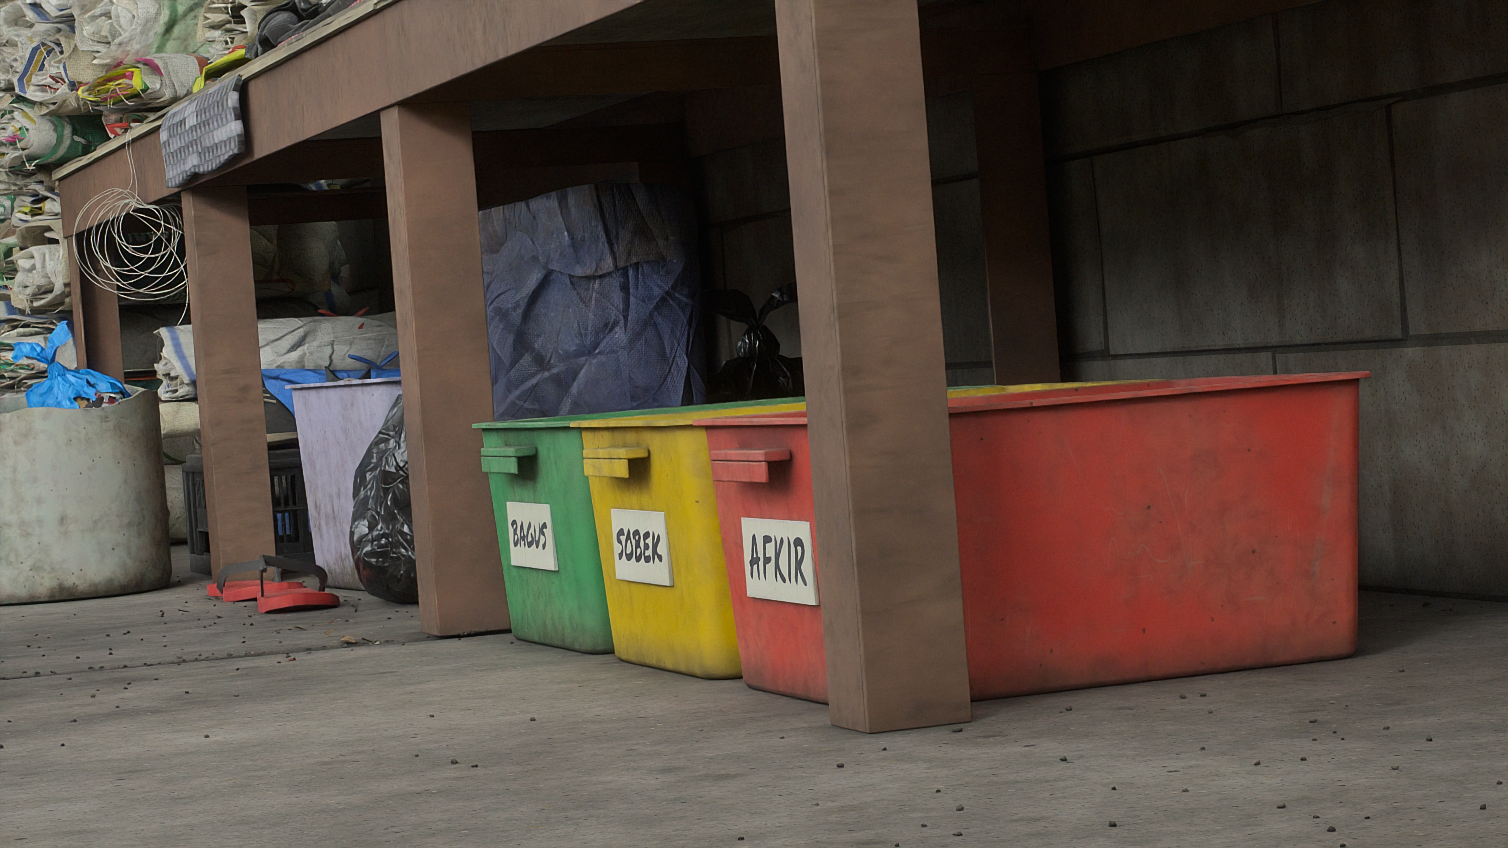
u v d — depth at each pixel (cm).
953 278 396.6
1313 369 316.8
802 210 232.8
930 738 223.8
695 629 275.2
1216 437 248.5
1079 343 365.0
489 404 344.1
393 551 388.8
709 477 272.3
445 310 342.6
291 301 626.5
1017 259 362.8
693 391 362.9
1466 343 291.5
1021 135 363.0
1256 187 324.5
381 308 674.1
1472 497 292.1
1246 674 248.1
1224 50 328.1
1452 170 290.7
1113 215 354.8
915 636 229.9
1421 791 182.8
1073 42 354.6
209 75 491.9
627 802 203.5
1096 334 360.8
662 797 204.5
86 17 531.8
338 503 427.2
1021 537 243.9
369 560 390.3
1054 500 244.6
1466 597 295.0
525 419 333.6
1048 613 244.9
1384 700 225.4
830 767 212.7
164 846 199.8
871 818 188.7
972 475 242.4
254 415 457.2
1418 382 299.0
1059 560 245.0
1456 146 289.8
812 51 228.5
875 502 229.0
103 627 394.4
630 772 218.0
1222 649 249.6
